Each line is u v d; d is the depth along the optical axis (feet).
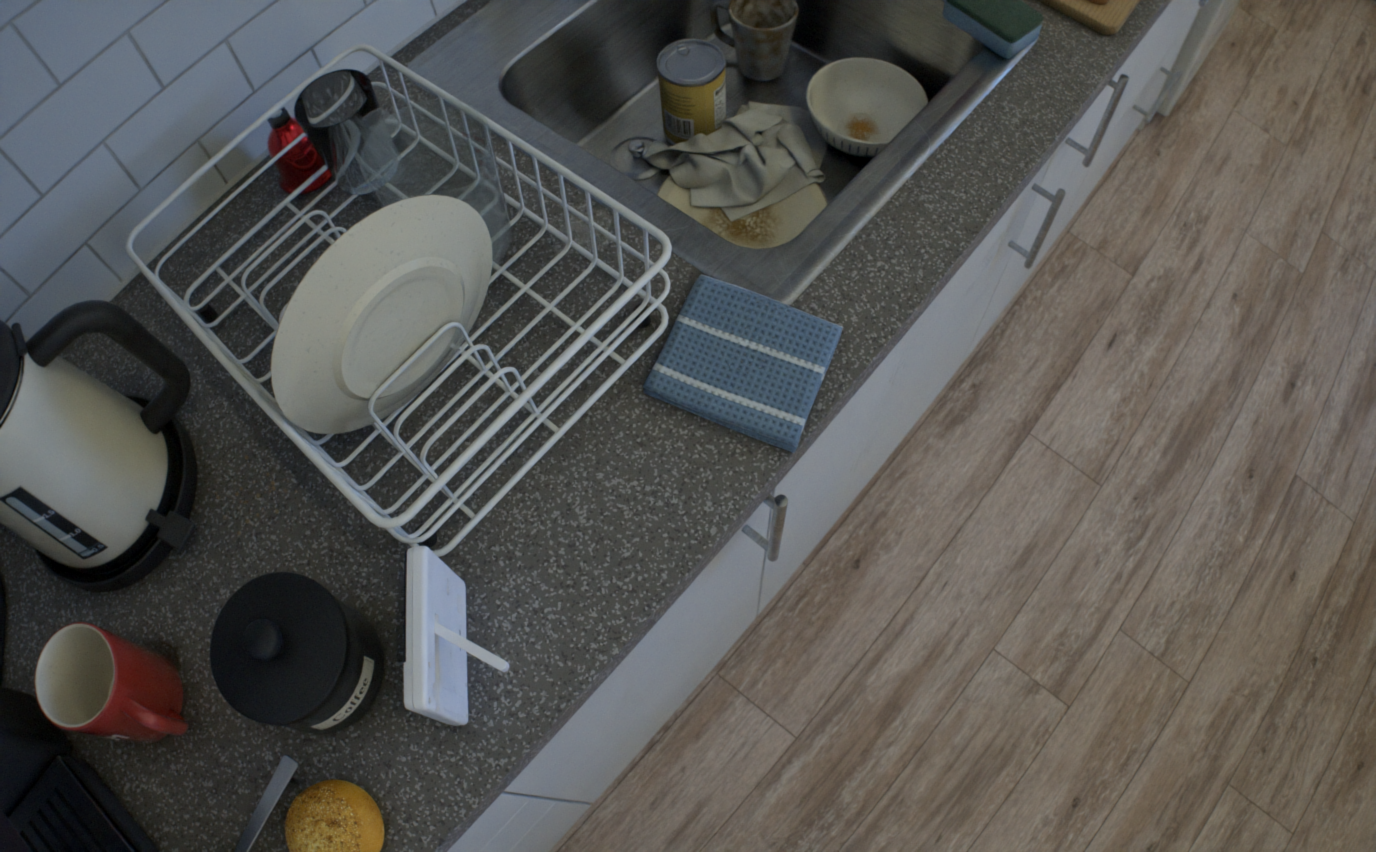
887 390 3.641
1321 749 4.510
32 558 2.260
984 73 2.842
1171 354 5.700
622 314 2.500
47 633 2.162
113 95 2.220
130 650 1.908
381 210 1.801
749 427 2.300
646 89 3.608
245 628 1.881
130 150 2.384
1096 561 5.135
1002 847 4.476
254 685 1.825
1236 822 4.390
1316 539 5.079
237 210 2.752
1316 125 6.605
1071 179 4.560
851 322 2.458
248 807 1.964
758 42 3.378
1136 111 5.455
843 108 3.476
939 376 4.772
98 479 1.975
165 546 2.224
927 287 2.496
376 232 1.814
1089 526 5.230
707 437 2.333
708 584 3.106
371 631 2.090
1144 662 4.853
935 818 4.575
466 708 2.042
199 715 2.064
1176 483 5.311
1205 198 6.261
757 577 3.897
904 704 4.857
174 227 2.707
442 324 2.138
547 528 2.248
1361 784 4.390
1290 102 6.722
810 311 2.478
